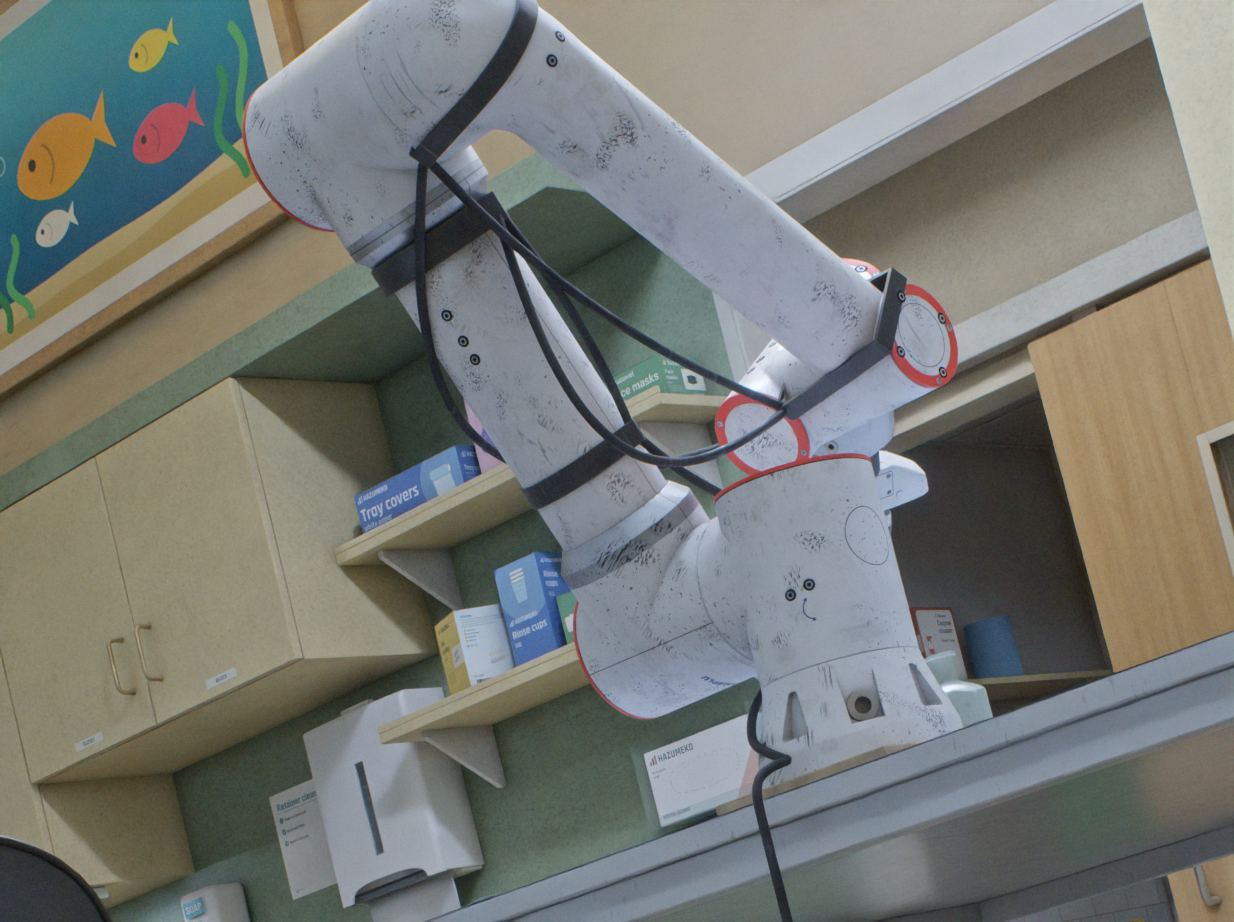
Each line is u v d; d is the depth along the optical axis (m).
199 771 5.510
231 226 5.274
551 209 4.430
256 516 4.829
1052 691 9.169
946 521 9.100
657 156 1.952
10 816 5.363
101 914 1.013
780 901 1.894
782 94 4.443
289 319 4.733
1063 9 4.088
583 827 4.852
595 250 4.679
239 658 4.890
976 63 4.194
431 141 1.921
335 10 5.084
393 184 1.964
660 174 1.957
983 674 8.858
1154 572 5.642
